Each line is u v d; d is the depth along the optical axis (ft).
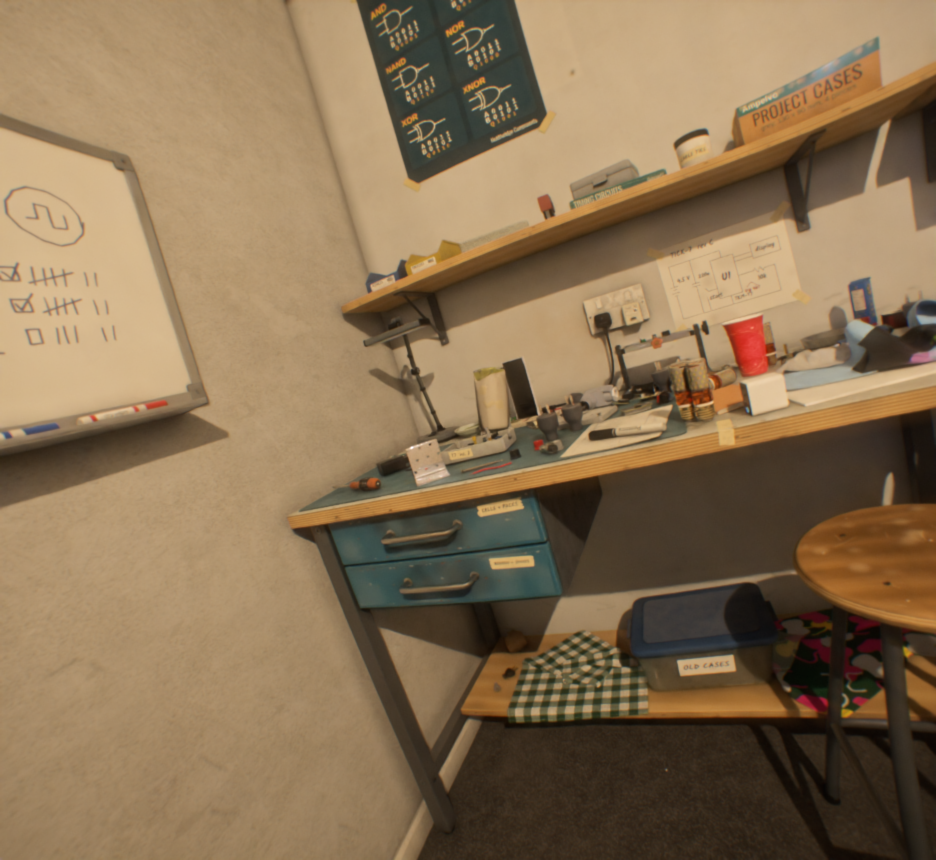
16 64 2.141
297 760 2.682
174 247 2.695
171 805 2.032
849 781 2.943
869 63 2.445
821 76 2.536
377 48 4.031
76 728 1.799
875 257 3.080
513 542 2.533
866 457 3.391
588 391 3.508
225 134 3.227
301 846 2.556
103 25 2.562
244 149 3.376
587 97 3.520
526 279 4.078
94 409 2.092
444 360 4.555
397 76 4.030
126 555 2.120
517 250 3.657
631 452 2.097
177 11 3.054
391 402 4.531
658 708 3.256
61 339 2.018
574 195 3.312
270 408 3.172
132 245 2.413
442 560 2.739
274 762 2.543
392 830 3.217
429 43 3.853
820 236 3.174
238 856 2.239
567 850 3.062
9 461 1.793
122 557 2.101
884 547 2.096
